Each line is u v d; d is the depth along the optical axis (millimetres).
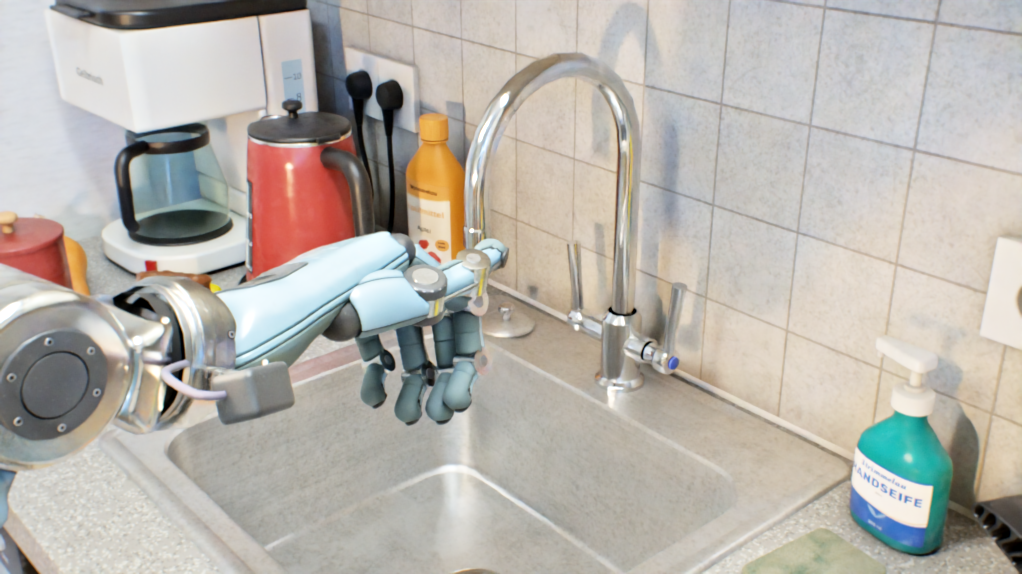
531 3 1211
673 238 1142
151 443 1062
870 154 942
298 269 526
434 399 608
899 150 921
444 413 607
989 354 910
